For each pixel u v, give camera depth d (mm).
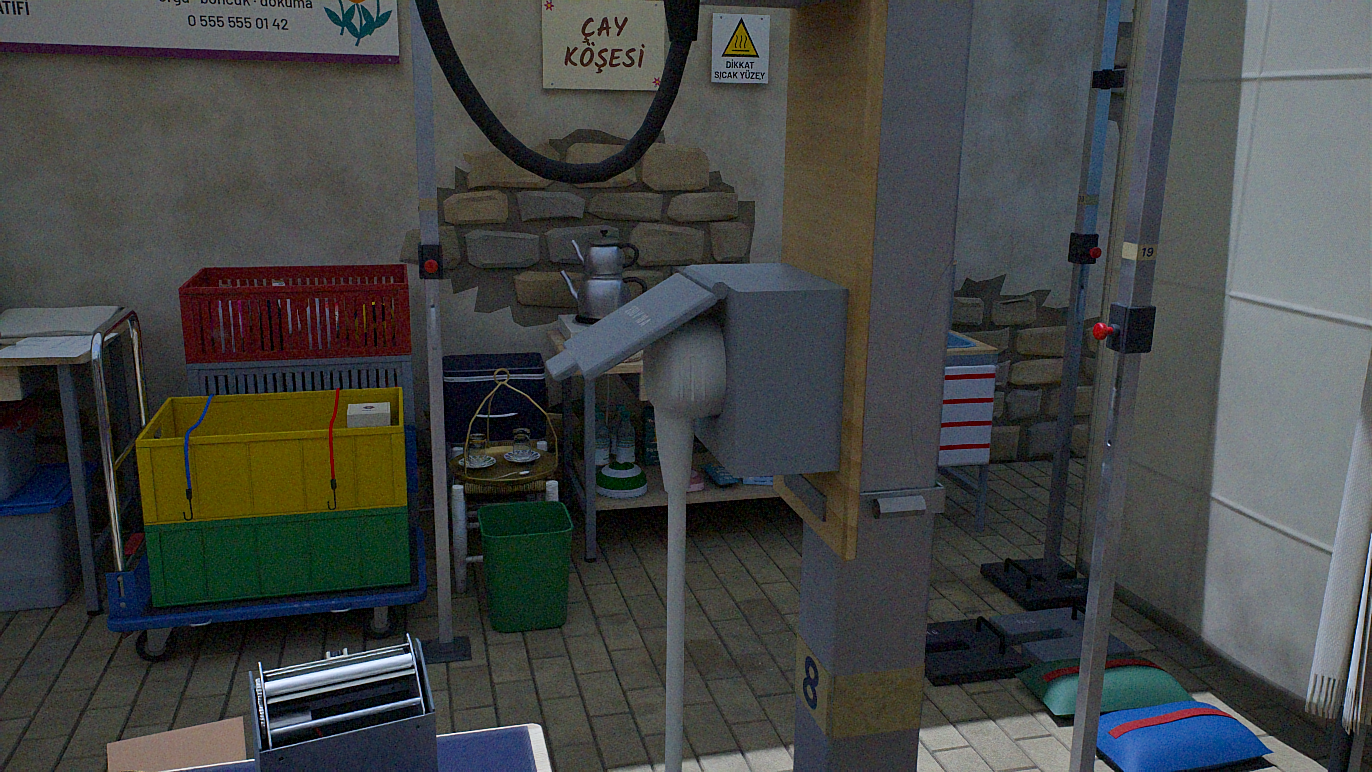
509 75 3524
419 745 955
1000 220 4094
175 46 3253
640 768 2318
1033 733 2475
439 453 2656
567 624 2951
